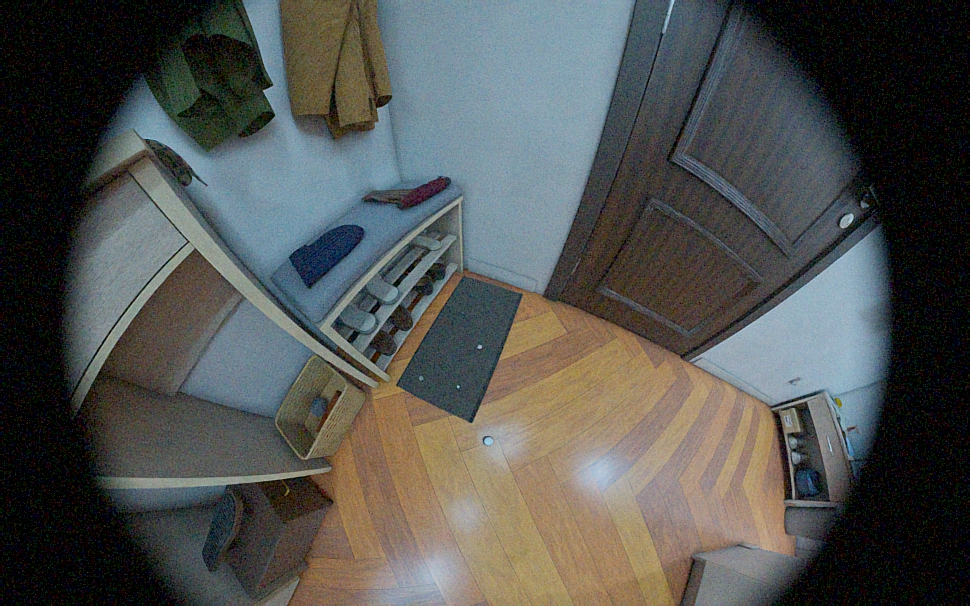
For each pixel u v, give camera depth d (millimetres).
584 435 546
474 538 350
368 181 542
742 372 456
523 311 851
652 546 223
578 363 710
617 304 723
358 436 525
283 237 349
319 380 572
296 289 309
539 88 263
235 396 274
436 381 662
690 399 559
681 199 295
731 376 518
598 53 130
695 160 196
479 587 232
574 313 852
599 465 473
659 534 245
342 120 249
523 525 375
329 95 184
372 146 463
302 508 239
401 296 592
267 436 309
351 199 519
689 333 571
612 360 712
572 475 466
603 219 497
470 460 513
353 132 367
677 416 526
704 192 234
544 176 481
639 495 371
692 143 172
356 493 403
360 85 202
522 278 868
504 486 461
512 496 439
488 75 267
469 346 745
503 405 623
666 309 583
